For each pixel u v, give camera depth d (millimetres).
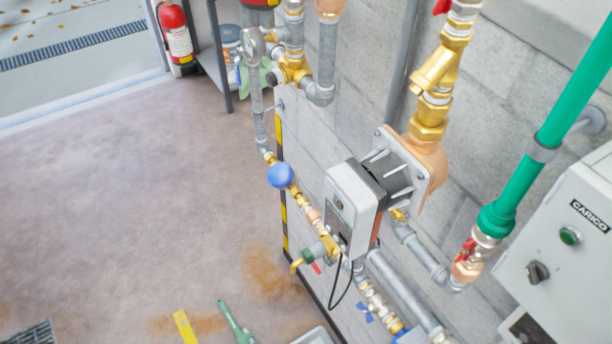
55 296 2086
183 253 2240
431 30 675
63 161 2637
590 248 451
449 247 882
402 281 963
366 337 1620
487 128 657
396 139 663
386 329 1398
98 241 2282
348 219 651
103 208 2416
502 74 592
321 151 1260
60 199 2453
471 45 618
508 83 589
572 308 508
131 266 2189
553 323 547
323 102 888
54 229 2325
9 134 2780
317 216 1272
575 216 451
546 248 505
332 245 1212
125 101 2997
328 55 803
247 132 2814
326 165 1270
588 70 390
